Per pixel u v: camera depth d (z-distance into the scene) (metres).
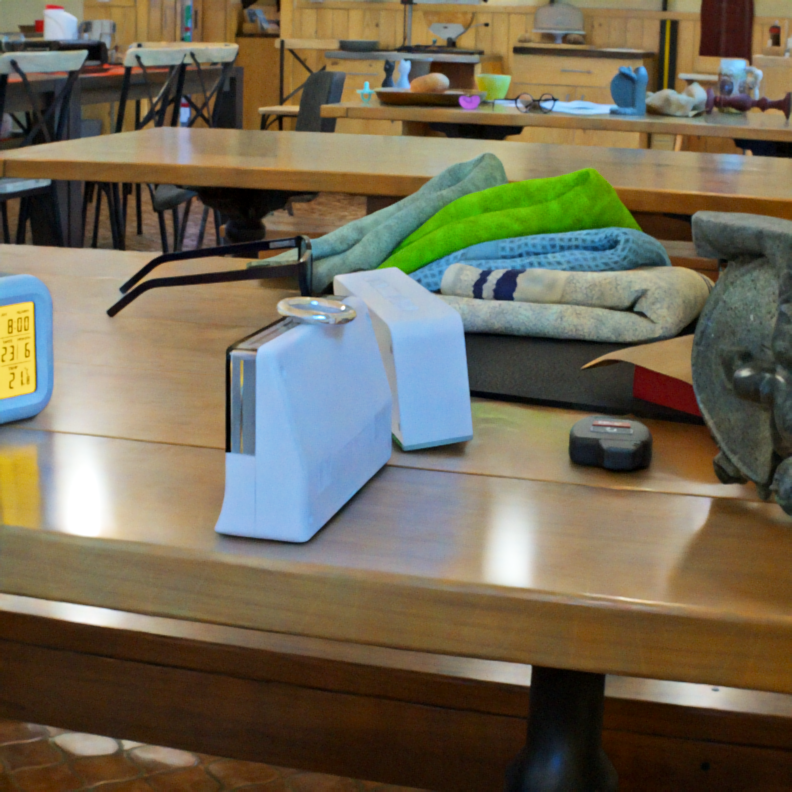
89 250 1.442
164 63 5.497
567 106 4.331
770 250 0.678
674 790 1.231
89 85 5.282
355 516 0.686
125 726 1.360
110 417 0.842
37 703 1.381
